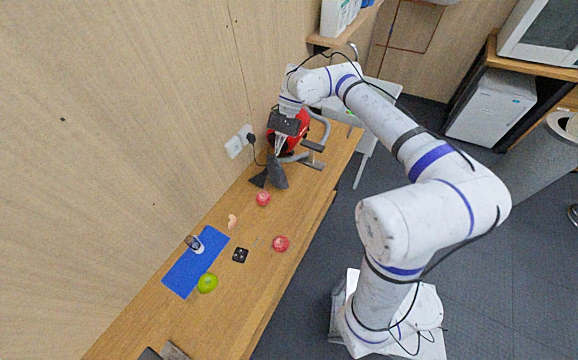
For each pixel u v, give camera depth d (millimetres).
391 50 2770
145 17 556
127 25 530
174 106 722
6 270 508
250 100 1065
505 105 2105
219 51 795
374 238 375
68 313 677
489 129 2321
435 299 770
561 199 2098
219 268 945
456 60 2523
